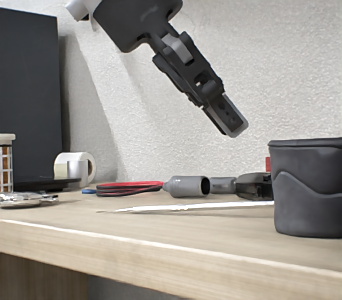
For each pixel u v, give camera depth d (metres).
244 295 0.282
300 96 0.714
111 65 1.006
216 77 0.479
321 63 0.690
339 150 0.323
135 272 0.346
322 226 0.327
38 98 1.051
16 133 1.020
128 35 0.498
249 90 0.774
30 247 0.443
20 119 1.026
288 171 0.339
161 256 0.328
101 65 1.029
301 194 0.333
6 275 0.924
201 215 0.456
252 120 0.771
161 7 0.491
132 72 0.962
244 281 0.282
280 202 0.346
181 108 0.875
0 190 0.616
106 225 0.413
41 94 1.056
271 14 0.744
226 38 0.803
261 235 0.346
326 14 0.684
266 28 0.750
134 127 0.962
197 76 0.503
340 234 0.325
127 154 0.979
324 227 0.327
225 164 0.810
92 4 0.503
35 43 1.049
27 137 1.034
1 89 1.002
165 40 0.490
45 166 1.059
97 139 1.044
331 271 0.247
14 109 1.018
